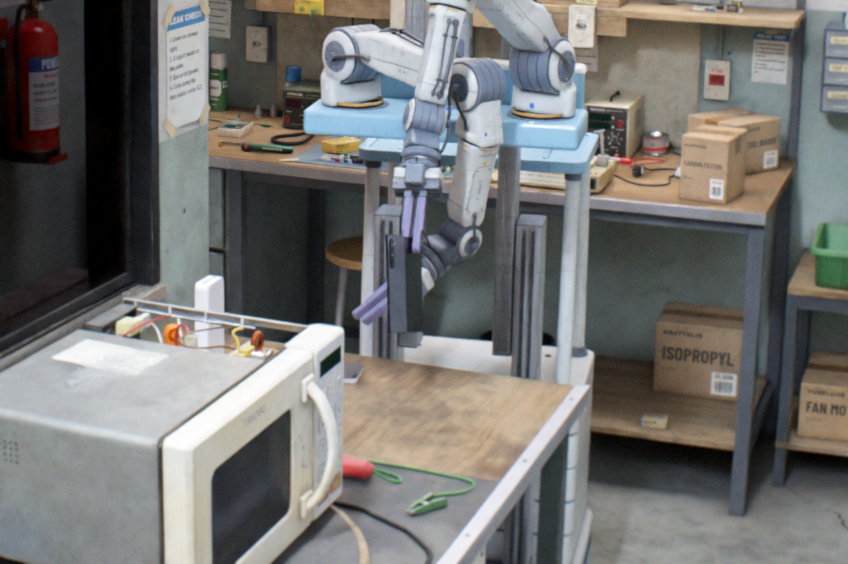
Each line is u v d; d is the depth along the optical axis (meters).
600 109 4.731
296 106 5.138
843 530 4.225
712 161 4.267
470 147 3.008
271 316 5.149
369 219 3.622
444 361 3.787
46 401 1.956
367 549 2.130
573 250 3.519
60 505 1.907
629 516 4.347
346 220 5.397
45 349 2.139
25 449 1.916
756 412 4.639
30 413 1.918
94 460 1.879
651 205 4.298
